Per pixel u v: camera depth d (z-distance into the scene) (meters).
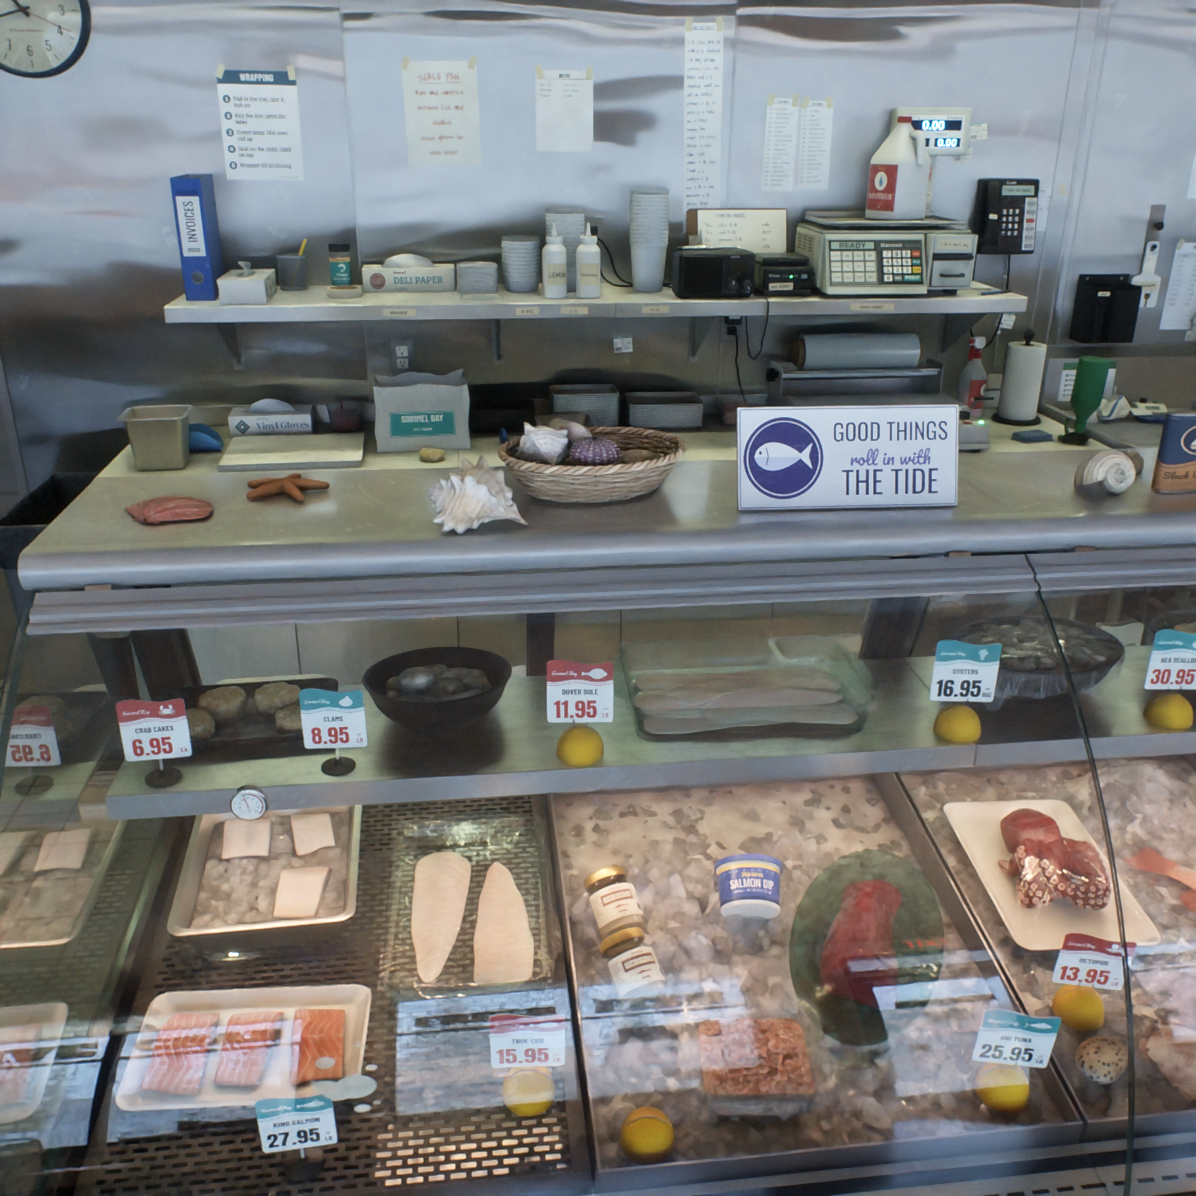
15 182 3.203
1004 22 3.363
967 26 3.355
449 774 1.551
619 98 3.313
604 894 1.653
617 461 1.566
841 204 3.511
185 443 3.074
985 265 3.643
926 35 3.350
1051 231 3.625
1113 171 3.576
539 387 3.618
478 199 3.374
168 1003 1.547
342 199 3.327
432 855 1.823
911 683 1.815
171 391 3.481
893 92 3.401
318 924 1.641
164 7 3.082
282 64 3.171
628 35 3.251
